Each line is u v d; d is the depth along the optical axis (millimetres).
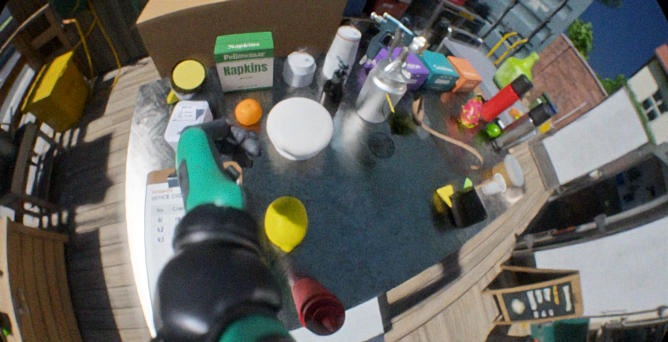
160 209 323
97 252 759
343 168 460
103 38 893
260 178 405
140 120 373
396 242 425
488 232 1572
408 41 336
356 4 1468
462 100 713
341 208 424
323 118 408
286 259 361
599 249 660
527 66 734
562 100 2534
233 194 124
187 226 97
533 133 901
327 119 412
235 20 648
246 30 718
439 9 1509
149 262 279
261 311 88
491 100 631
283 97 494
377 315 848
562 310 703
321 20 811
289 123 378
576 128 1572
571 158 1721
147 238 294
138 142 355
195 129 169
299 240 331
